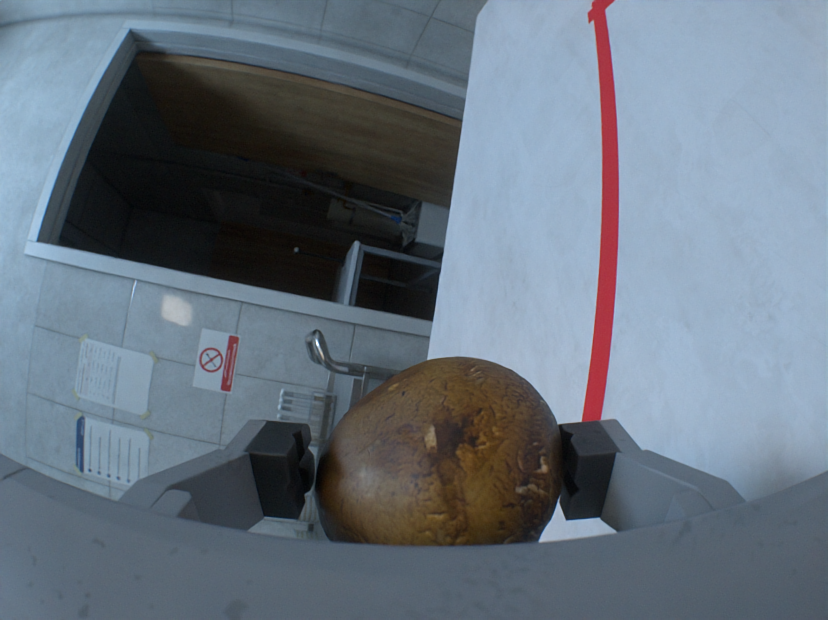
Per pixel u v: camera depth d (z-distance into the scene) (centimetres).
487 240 46.1
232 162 281.8
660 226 22.0
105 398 112.1
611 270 25.8
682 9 19.7
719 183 17.8
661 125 22.4
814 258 12.0
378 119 184.7
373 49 154.2
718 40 17.0
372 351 143.3
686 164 20.2
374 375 87.6
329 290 463.8
